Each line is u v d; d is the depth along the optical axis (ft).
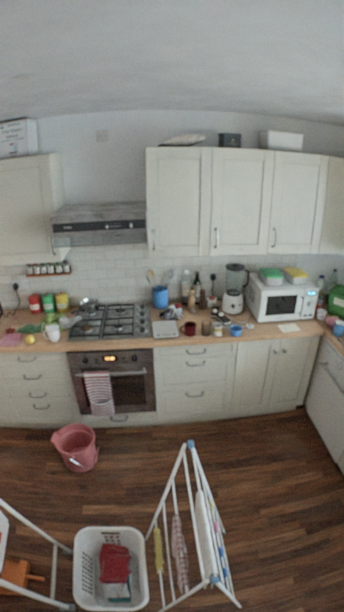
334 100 4.039
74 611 3.740
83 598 3.650
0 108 4.278
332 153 7.493
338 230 7.324
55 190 6.498
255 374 7.947
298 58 2.339
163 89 4.391
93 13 1.427
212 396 8.113
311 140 7.313
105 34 1.896
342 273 9.086
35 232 6.636
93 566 4.785
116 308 8.466
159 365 7.468
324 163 6.568
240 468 7.246
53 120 6.536
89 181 7.282
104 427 8.467
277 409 8.870
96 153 7.014
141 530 5.759
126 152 7.086
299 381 8.250
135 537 5.016
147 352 7.168
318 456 7.376
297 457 7.422
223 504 6.351
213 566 2.616
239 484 6.825
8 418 7.800
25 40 1.656
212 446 7.909
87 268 8.205
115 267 8.282
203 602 4.088
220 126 7.021
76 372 7.218
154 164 6.289
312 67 2.548
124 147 7.029
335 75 2.637
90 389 7.198
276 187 6.735
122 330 7.433
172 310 8.000
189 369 7.644
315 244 7.421
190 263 8.449
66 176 7.161
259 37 1.936
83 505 6.238
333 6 1.139
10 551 4.717
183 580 2.919
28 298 8.021
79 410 7.742
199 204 6.775
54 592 3.698
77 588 3.698
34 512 5.876
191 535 5.659
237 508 6.234
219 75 3.432
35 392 7.512
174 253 7.174
